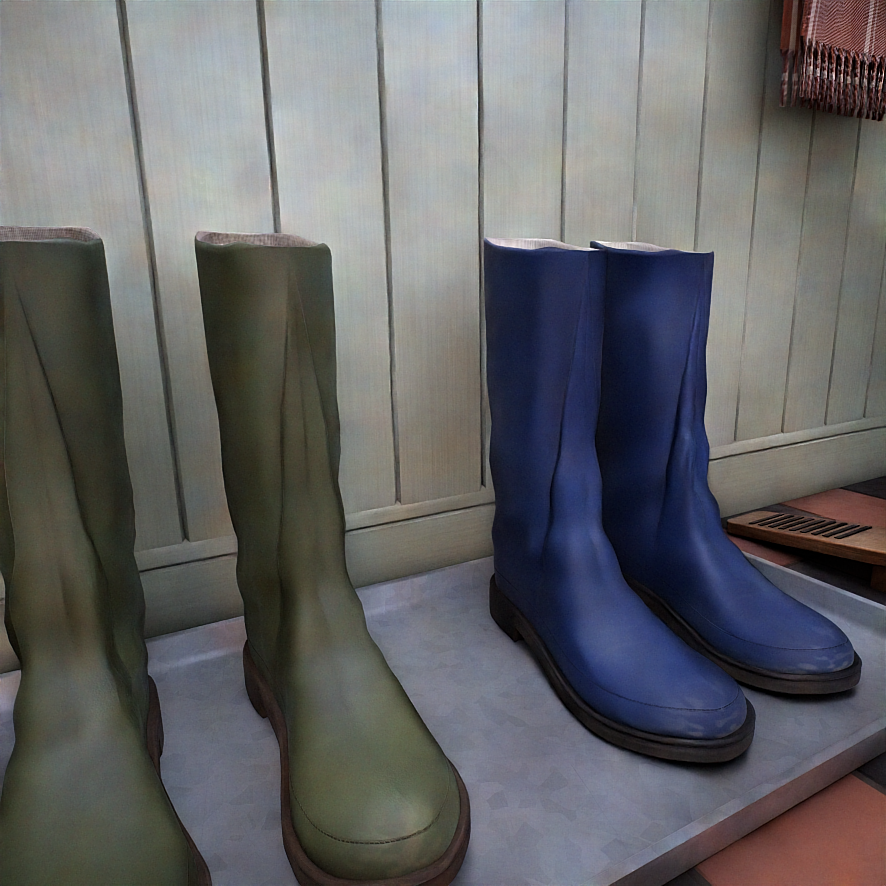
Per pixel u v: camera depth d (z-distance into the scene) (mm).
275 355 424
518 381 555
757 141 840
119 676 391
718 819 370
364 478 667
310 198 587
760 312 908
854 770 451
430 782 374
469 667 576
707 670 471
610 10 698
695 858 371
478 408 716
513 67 657
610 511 682
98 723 370
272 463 442
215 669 582
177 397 566
